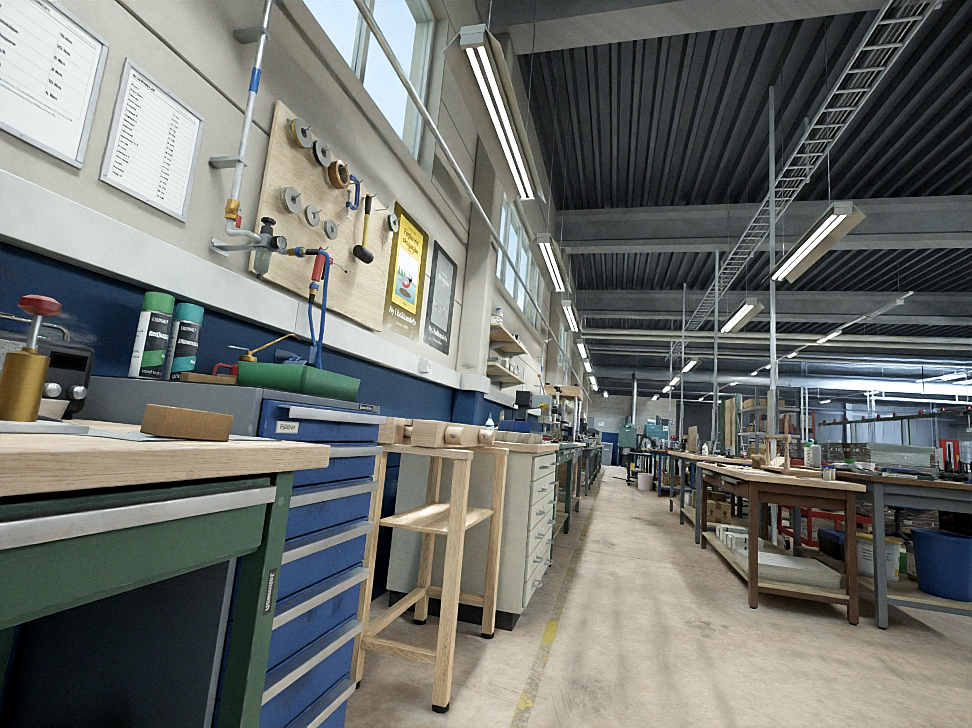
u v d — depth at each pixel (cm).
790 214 781.2
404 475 258.9
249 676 75.4
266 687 97.7
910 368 1920.7
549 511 310.3
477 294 375.6
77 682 96.5
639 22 388.4
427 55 322.5
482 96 261.6
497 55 228.0
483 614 225.2
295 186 176.9
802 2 359.3
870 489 299.1
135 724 91.6
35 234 96.8
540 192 348.6
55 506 48.0
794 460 474.4
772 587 298.1
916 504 290.8
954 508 285.8
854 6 359.0
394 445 181.8
